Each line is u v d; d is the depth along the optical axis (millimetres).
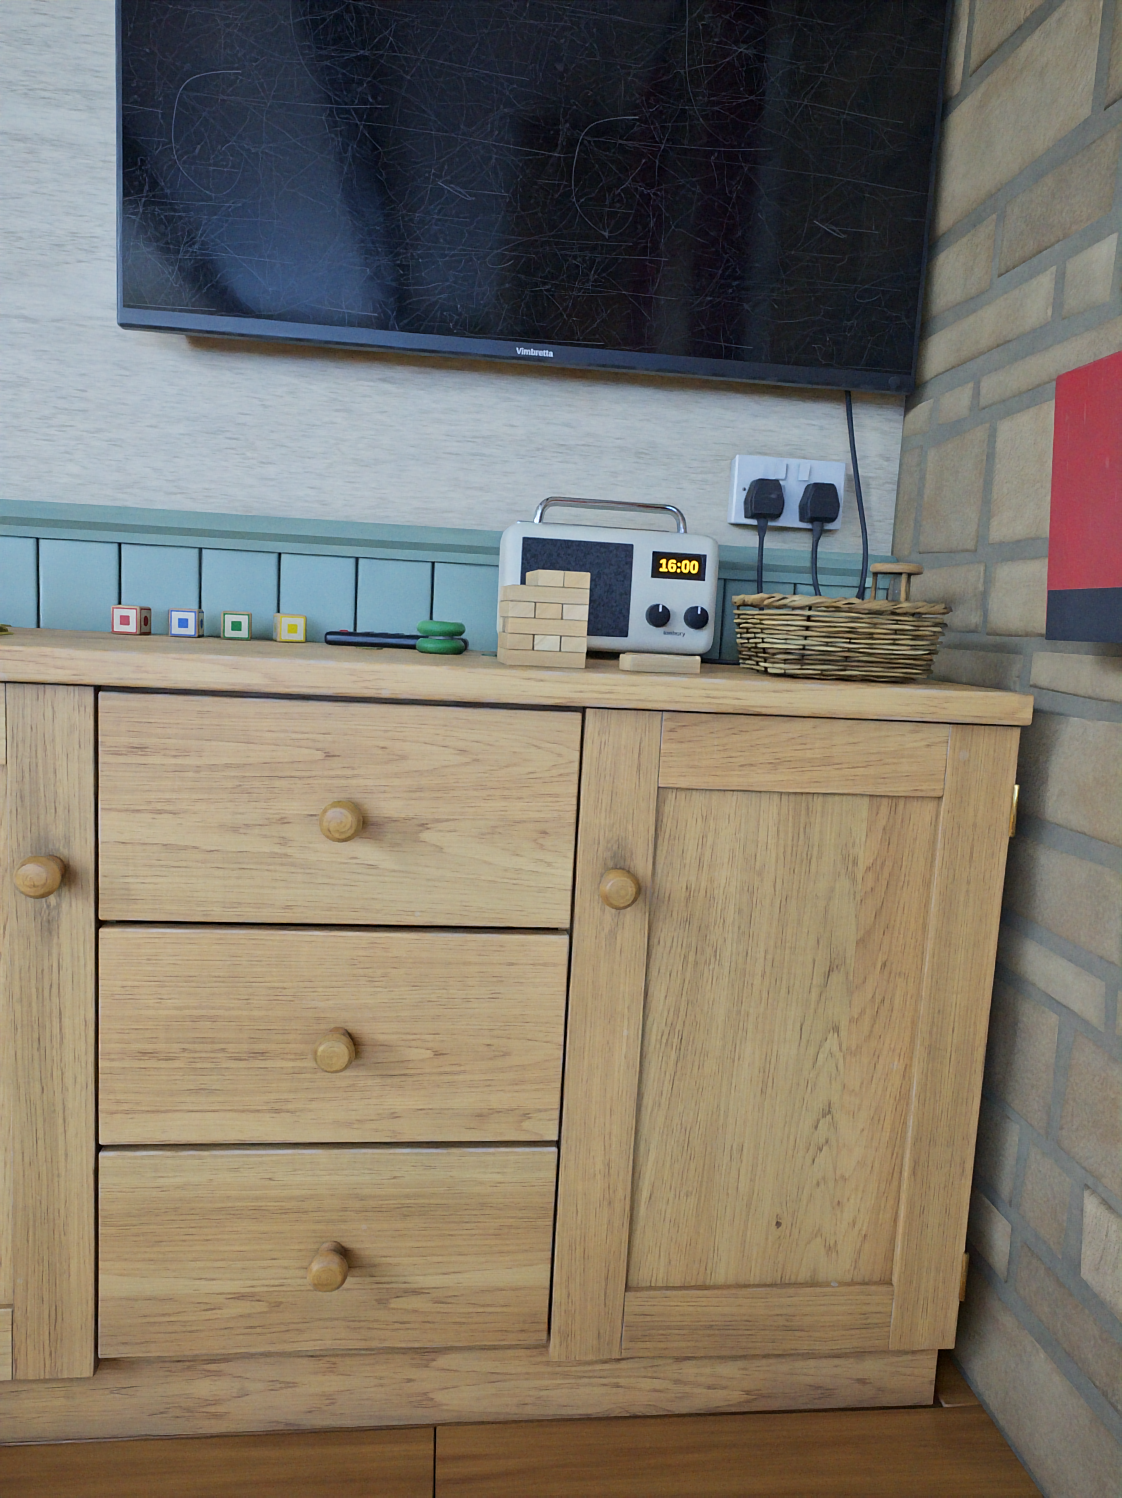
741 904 943
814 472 1293
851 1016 970
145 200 1133
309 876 886
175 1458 940
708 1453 977
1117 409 754
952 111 1233
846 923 957
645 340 1213
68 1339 916
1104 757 897
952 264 1211
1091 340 939
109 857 865
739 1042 960
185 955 883
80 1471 922
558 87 1166
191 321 1155
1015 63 1092
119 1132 897
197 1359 958
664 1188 971
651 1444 984
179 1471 927
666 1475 949
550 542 1151
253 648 997
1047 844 980
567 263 1192
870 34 1197
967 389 1164
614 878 880
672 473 1308
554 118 1170
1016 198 1078
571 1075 937
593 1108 944
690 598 1189
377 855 891
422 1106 925
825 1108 979
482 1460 955
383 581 1277
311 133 1143
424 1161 932
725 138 1194
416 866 896
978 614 1118
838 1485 949
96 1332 925
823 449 1326
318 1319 940
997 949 1054
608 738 900
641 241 1198
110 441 1228
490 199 1173
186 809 867
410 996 910
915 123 1216
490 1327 960
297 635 1199
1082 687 931
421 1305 950
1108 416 765
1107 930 885
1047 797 978
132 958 878
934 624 967
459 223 1173
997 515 1089
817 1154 984
